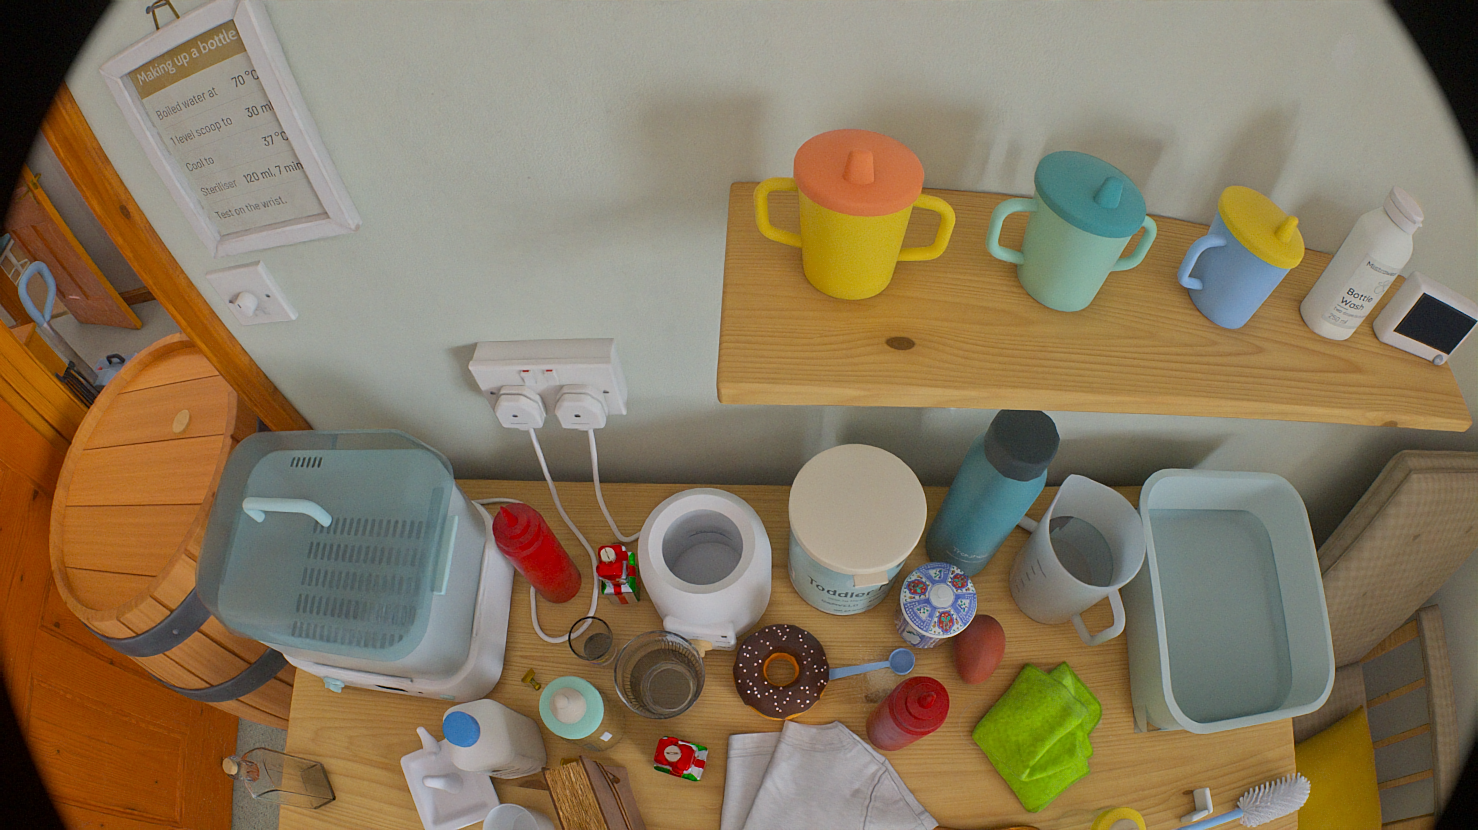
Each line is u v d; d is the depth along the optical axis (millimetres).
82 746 849
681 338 658
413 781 656
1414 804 872
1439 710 799
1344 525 785
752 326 419
